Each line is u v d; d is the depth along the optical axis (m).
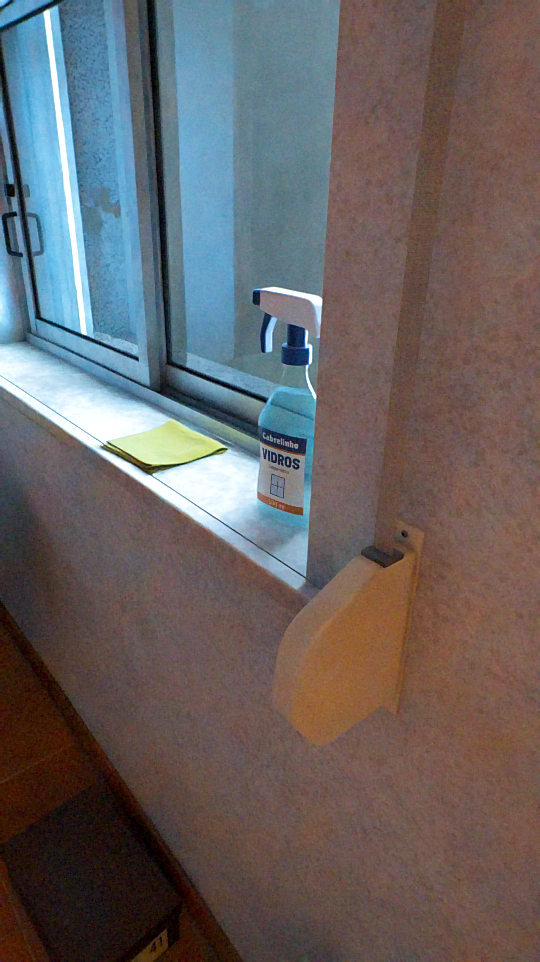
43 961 1.100
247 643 0.747
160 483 0.812
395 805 0.598
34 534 1.401
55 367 1.348
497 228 0.371
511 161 0.355
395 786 0.590
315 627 0.440
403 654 0.527
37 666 1.693
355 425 0.506
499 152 0.359
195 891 1.131
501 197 0.364
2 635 1.888
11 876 1.187
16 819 1.339
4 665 1.769
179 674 0.941
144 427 1.009
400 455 0.437
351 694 0.496
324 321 0.504
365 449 0.505
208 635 0.827
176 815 1.119
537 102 0.337
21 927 1.149
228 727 0.851
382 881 0.649
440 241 0.403
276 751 0.759
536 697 0.436
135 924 1.052
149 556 0.915
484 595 0.448
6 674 1.736
